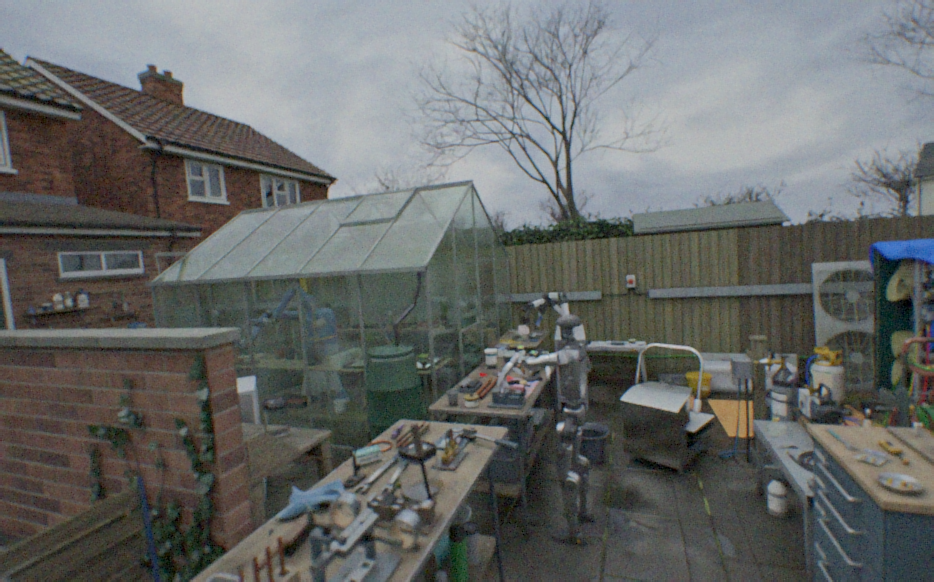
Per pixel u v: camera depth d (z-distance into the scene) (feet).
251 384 11.062
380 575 3.960
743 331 17.206
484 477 9.200
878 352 13.832
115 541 4.929
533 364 8.341
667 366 18.302
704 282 17.514
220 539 5.388
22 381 6.597
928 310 11.220
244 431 7.837
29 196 28.376
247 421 10.557
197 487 5.302
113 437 5.805
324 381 16.568
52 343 6.090
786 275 16.525
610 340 18.992
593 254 18.924
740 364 10.683
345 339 23.901
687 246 17.597
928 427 9.604
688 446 10.997
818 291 15.866
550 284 19.685
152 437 5.659
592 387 17.906
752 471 10.633
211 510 5.328
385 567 4.059
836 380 13.393
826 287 15.756
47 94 29.166
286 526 4.859
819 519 6.051
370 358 10.507
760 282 16.855
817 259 16.145
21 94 27.074
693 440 10.794
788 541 8.166
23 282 19.473
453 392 9.128
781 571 7.455
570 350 8.404
